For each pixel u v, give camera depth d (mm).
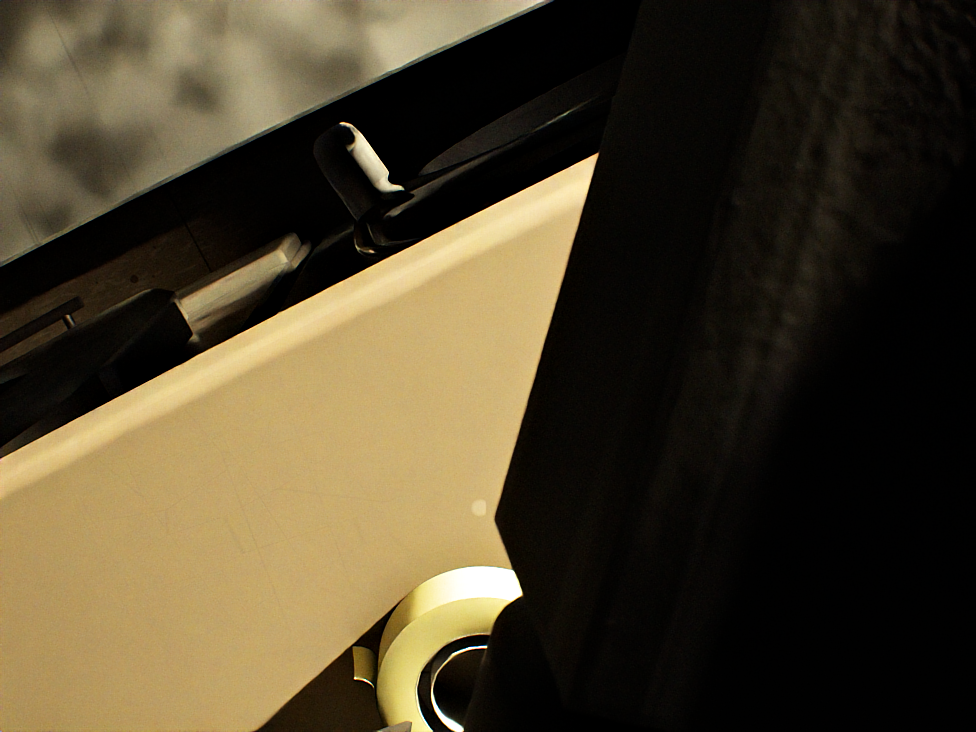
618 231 53
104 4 430
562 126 580
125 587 322
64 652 326
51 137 441
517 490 60
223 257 1211
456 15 437
